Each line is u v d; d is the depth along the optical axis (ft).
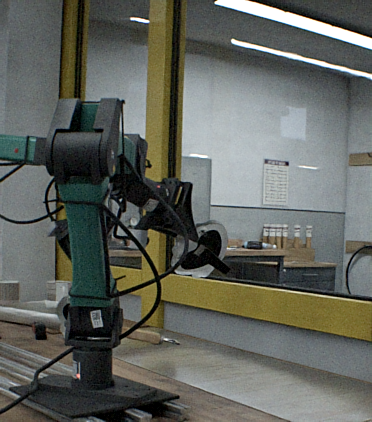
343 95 21.401
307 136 20.612
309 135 20.660
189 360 4.747
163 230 4.420
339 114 21.376
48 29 8.151
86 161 2.985
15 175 8.143
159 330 6.027
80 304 3.344
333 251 21.864
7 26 7.860
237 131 18.933
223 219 18.977
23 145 4.546
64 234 4.464
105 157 2.970
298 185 20.599
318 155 20.988
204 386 3.998
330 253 21.787
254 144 19.363
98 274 3.266
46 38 8.152
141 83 16.871
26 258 8.361
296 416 3.417
